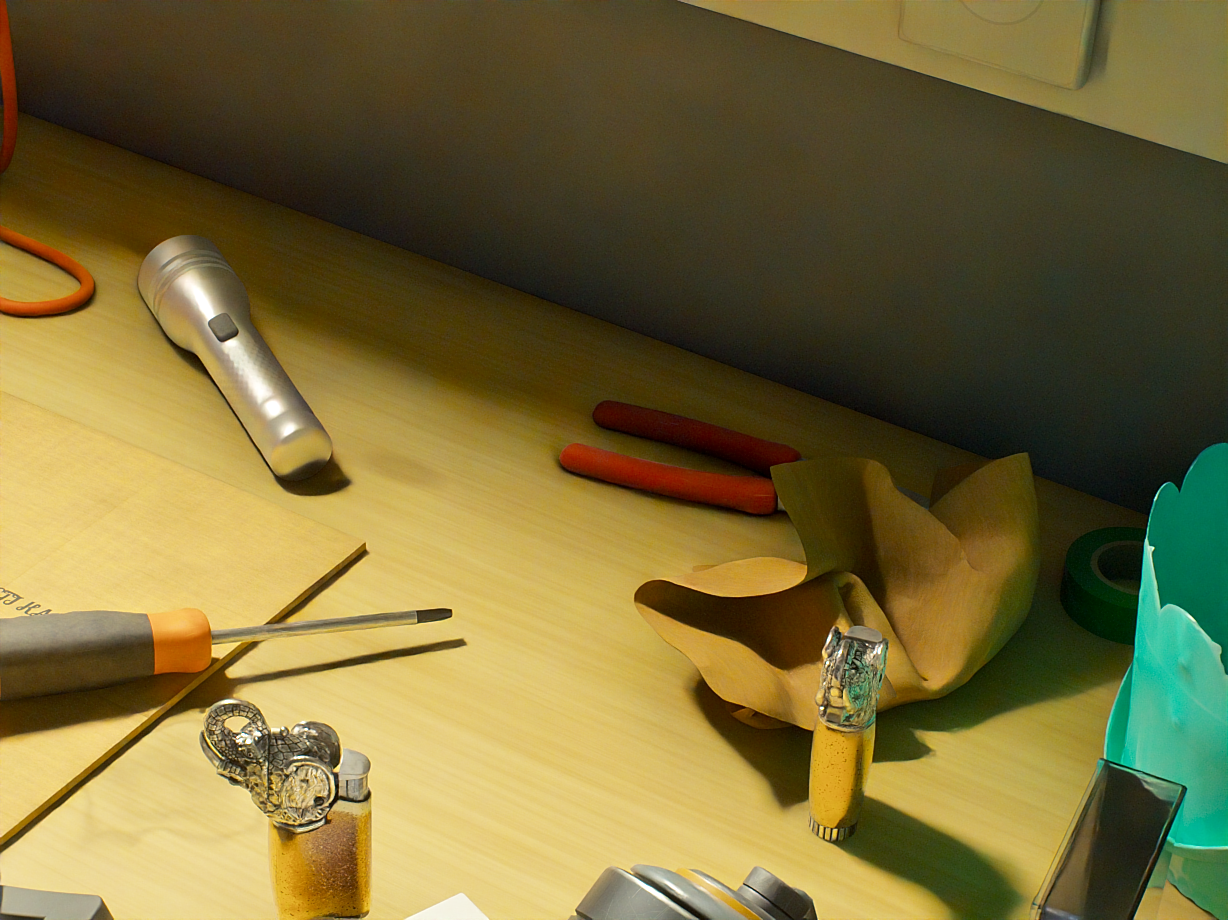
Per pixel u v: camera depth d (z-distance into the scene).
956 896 1.028
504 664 1.131
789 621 1.117
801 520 1.107
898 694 1.106
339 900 0.976
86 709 1.086
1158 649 1.000
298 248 1.412
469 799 1.059
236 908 1.002
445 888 1.017
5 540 1.178
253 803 1.051
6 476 1.218
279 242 1.416
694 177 1.298
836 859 1.041
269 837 0.965
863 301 1.279
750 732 1.102
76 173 1.467
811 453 1.276
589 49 1.296
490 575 1.182
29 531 1.184
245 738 0.945
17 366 1.303
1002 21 1.114
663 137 1.297
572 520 1.220
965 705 1.124
